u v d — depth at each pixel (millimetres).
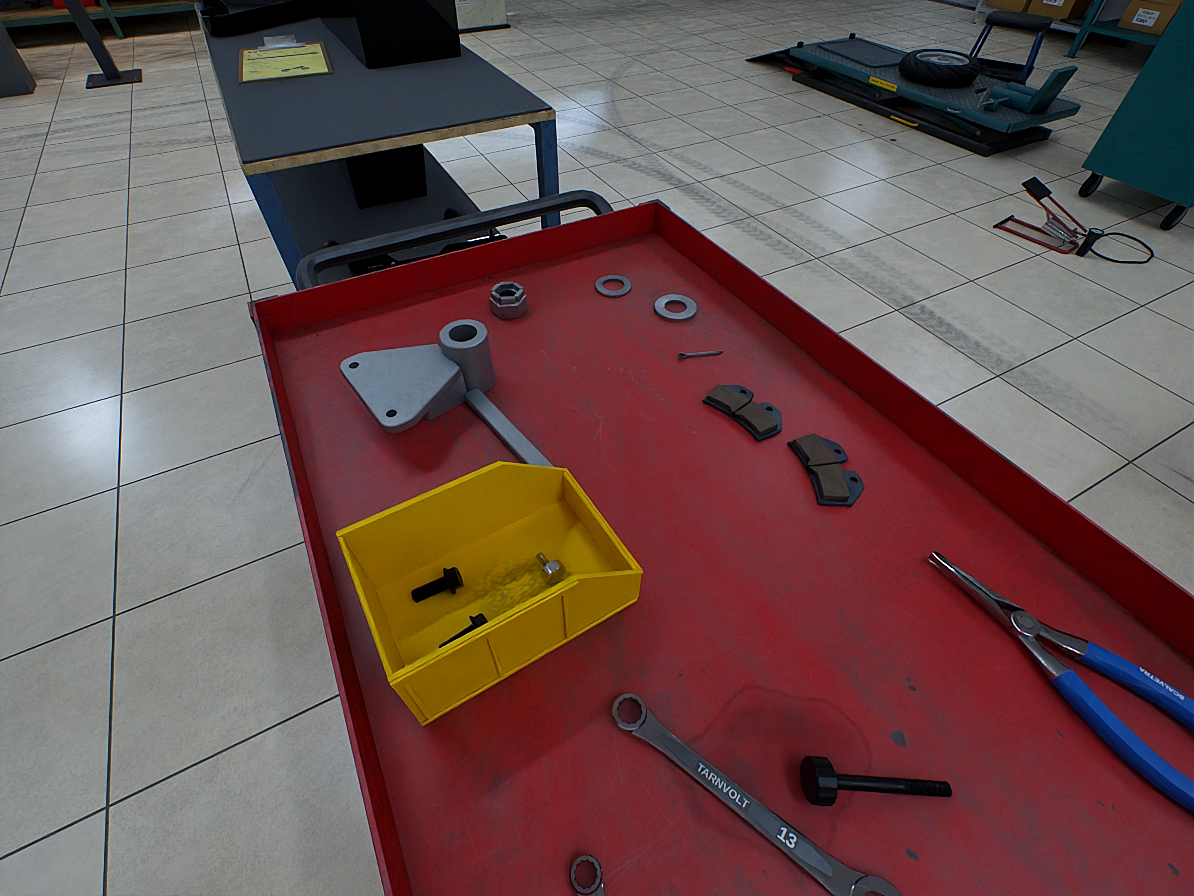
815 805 316
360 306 630
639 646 377
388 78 1044
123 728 1088
